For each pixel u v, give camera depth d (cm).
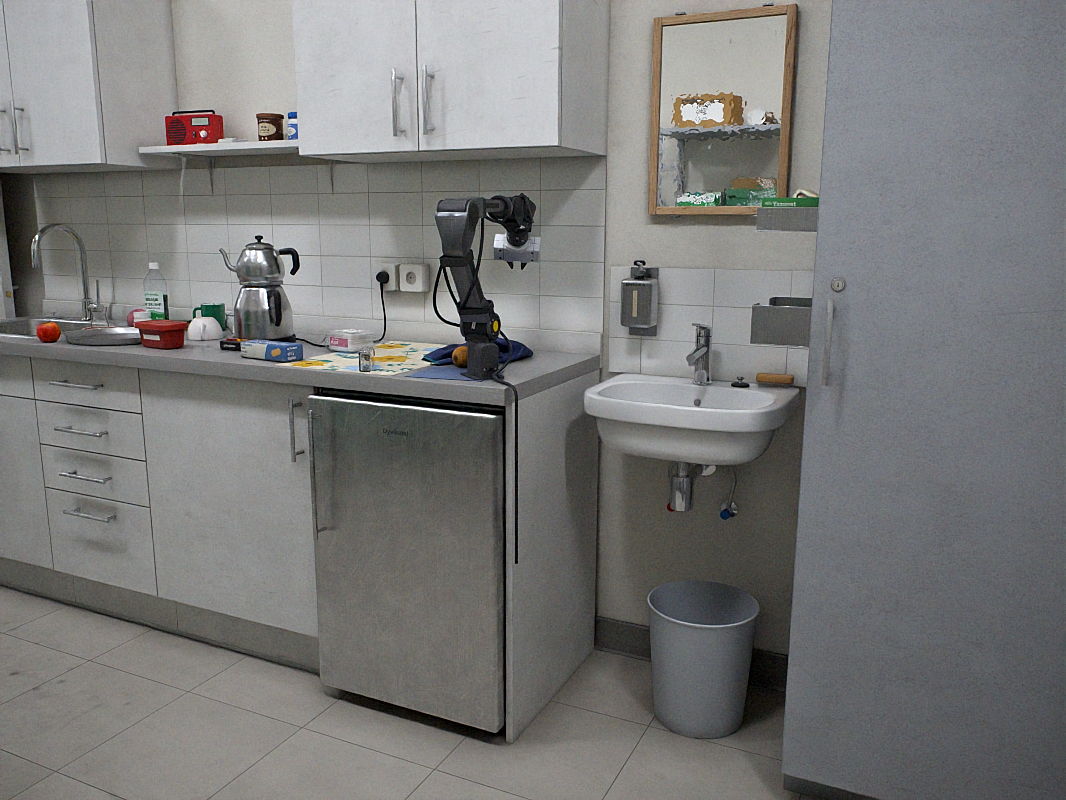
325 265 287.2
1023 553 164.0
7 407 282.2
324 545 227.8
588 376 241.7
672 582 236.9
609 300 247.0
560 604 238.0
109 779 203.0
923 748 178.5
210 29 291.7
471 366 209.5
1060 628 163.5
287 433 231.9
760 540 240.1
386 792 198.8
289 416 224.8
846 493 176.3
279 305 252.6
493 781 202.8
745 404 223.2
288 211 289.9
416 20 221.8
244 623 261.1
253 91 288.5
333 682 235.0
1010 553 165.0
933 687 175.5
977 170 156.3
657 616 219.2
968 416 164.0
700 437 203.1
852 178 165.5
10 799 195.8
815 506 179.4
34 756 211.7
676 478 220.7
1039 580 163.6
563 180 245.8
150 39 290.9
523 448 208.0
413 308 275.1
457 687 216.9
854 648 181.1
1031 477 161.2
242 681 246.8
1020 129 152.4
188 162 306.2
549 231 250.4
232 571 250.2
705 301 234.3
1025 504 162.4
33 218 346.6
